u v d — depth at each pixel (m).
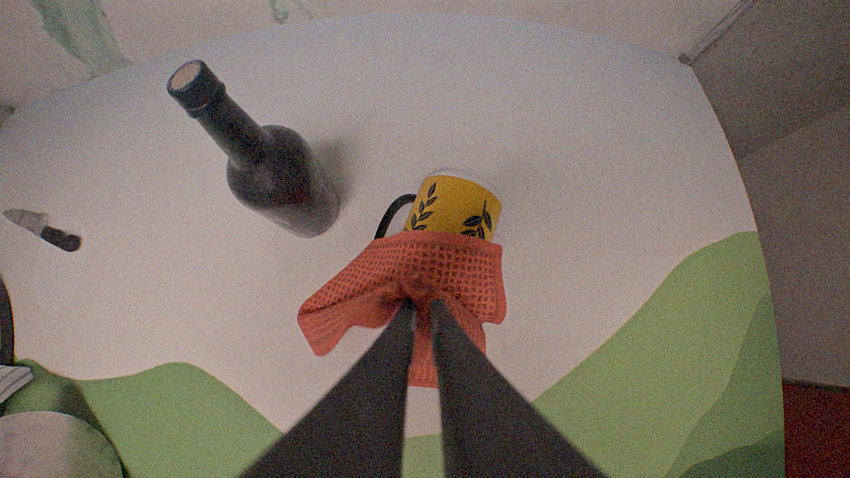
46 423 0.177
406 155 0.341
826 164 0.517
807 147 0.572
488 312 0.226
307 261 0.306
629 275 0.311
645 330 0.293
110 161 0.336
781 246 0.694
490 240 0.252
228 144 0.150
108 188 0.324
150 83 0.380
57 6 0.236
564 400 0.273
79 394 0.241
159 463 0.231
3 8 0.199
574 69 0.395
